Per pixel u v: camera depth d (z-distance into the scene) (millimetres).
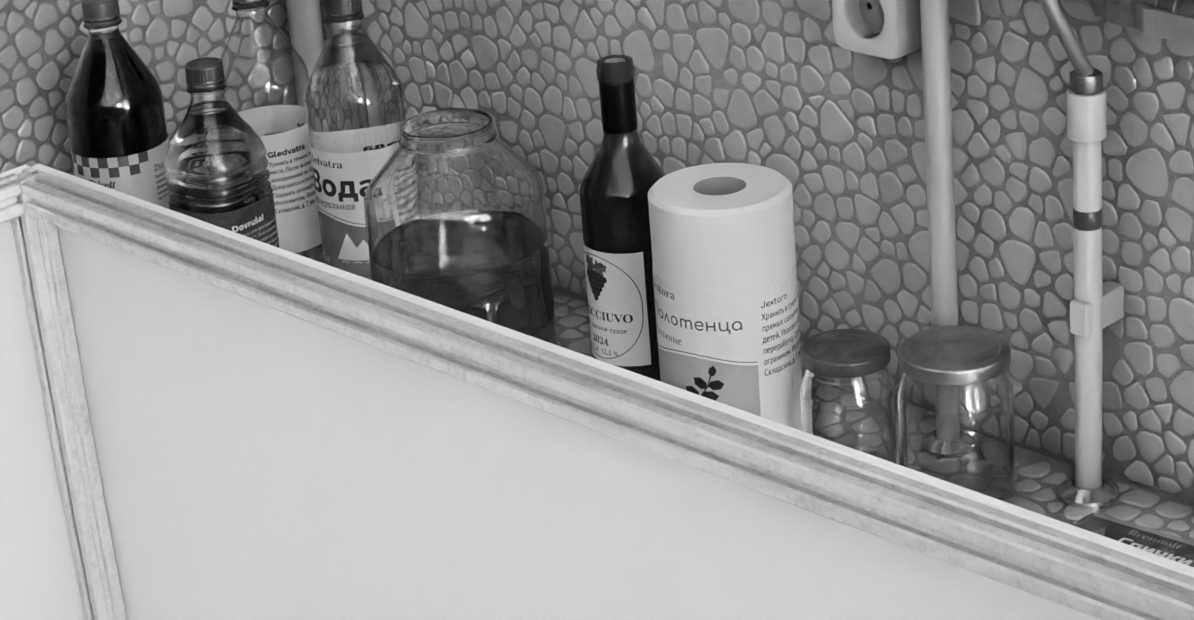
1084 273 1852
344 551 1356
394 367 1263
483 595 1273
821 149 2073
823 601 1086
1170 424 1895
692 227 1930
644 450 1141
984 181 1954
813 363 1943
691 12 2132
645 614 1181
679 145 2199
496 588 1263
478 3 2337
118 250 1427
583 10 2233
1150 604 922
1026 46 1876
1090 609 945
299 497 1371
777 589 1106
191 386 1417
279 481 1381
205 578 1481
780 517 1088
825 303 2130
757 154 2132
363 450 1309
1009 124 1914
